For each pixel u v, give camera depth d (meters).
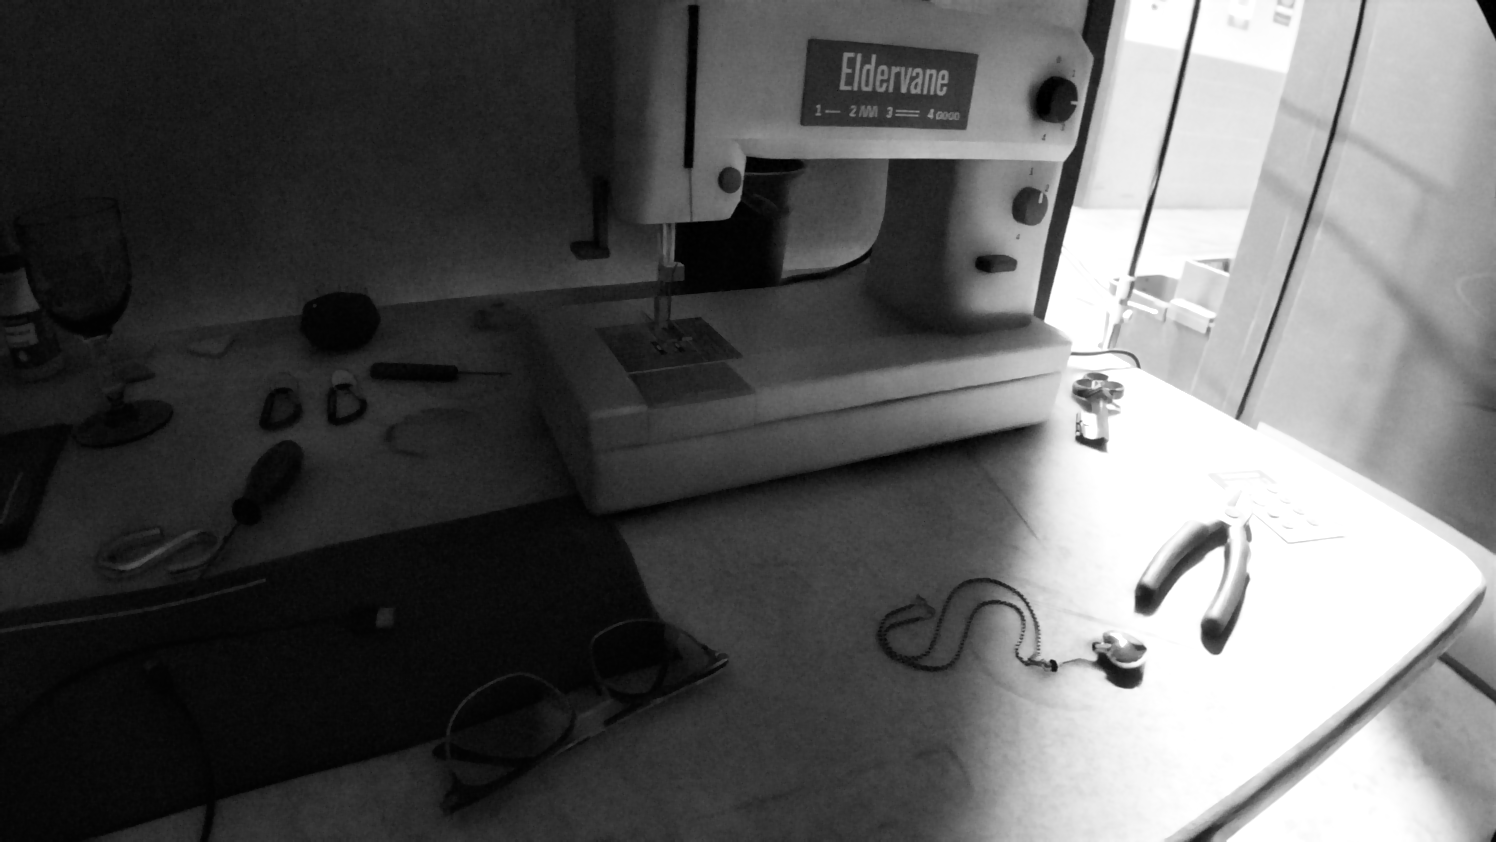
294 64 0.673
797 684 0.360
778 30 0.400
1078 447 0.589
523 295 0.815
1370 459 1.535
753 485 0.511
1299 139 1.605
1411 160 1.350
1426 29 1.248
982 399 0.555
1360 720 0.361
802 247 1.014
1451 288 1.323
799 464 0.504
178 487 0.462
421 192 0.778
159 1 0.597
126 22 0.591
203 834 0.261
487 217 0.820
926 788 0.312
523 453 0.528
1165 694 0.363
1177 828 0.296
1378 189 1.426
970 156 0.500
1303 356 1.645
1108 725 0.345
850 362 0.506
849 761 0.323
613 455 0.437
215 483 0.469
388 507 0.462
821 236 1.019
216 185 0.687
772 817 0.297
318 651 0.354
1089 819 0.300
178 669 0.333
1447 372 1.358
